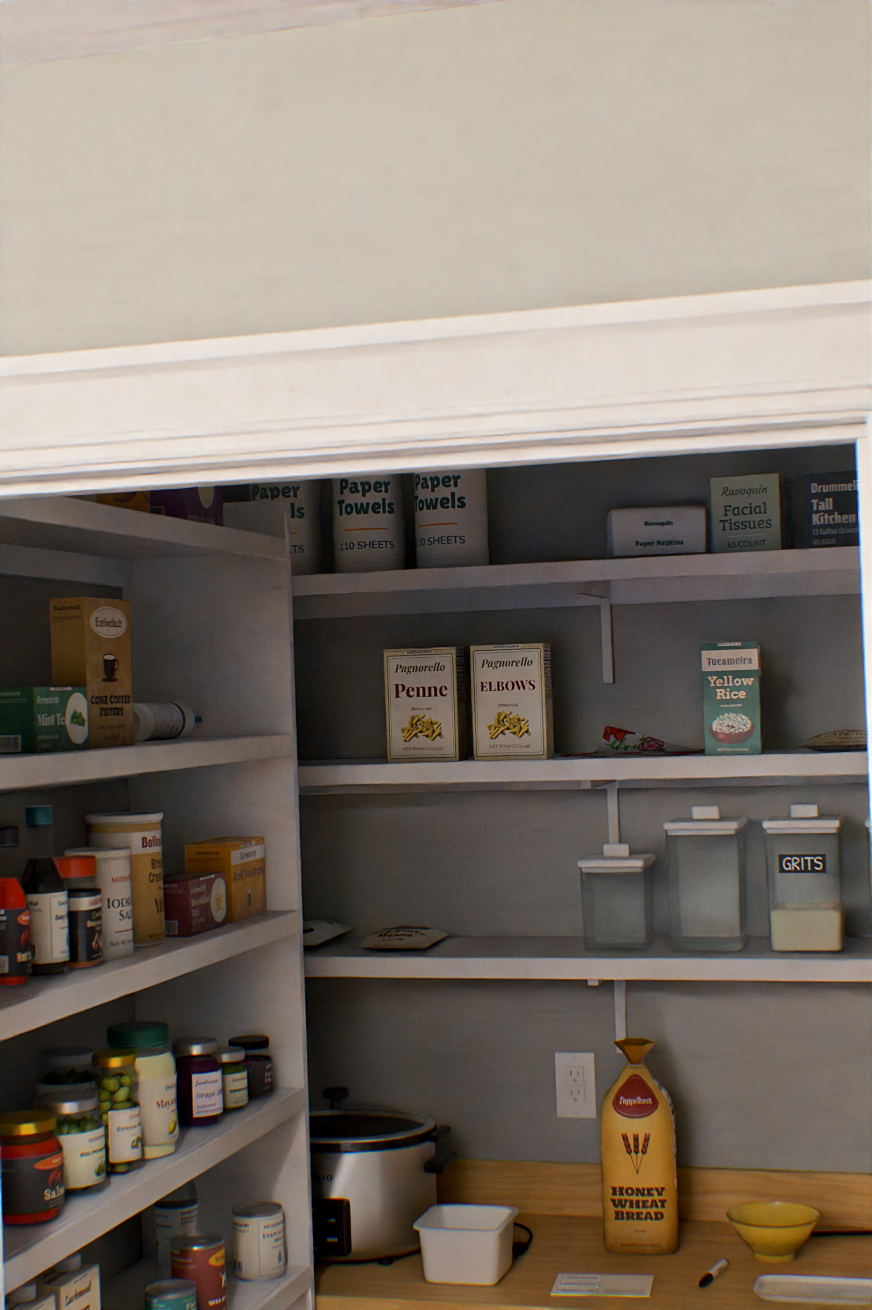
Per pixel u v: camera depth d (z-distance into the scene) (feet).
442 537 10.880
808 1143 10.998
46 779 7.384
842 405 4.830
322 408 5.196
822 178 4.886
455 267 5.149
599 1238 10.838
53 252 5.475
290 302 5.276
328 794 11.817
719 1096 11.140
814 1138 10.989
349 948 11.162
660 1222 10.482
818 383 4.828
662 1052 11.234
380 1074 11.704
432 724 10.775
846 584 10.913
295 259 5.274
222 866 9.450
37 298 5.487
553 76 5.081
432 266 5.166
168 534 8.554
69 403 5.401
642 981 11.271
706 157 4.968
